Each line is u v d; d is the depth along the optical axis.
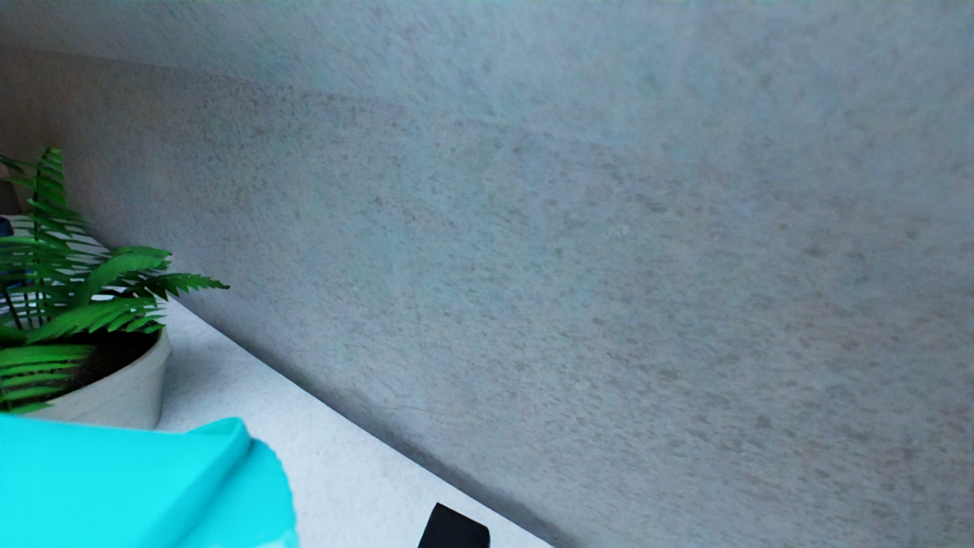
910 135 0.102
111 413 0.195
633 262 0.177
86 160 0.497
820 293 0.144
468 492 0.317
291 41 0.202
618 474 0.229
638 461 0.218
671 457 0.206
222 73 0.273
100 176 0.488
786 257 0.146
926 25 0.080
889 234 0.127
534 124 0.174
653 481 0.218
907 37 0.084
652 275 0.175
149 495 0.053
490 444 0.278
